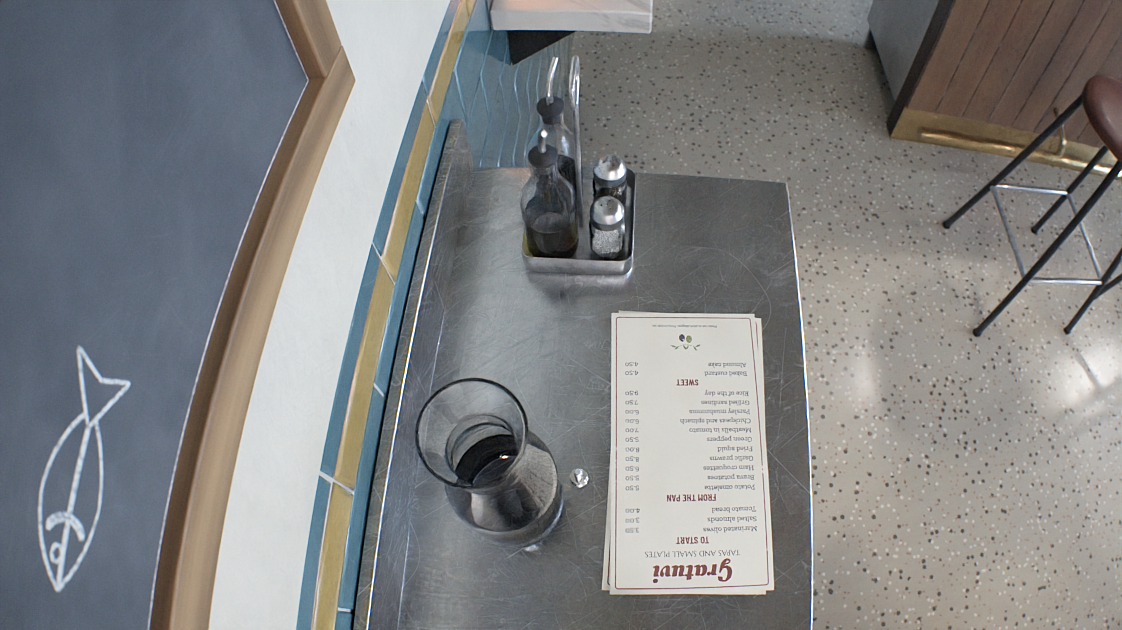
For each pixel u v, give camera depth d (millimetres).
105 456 211
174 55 237
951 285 1765
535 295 740
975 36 1563
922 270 1789
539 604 588
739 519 620
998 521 1444
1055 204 1683
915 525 1457
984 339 1683
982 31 1540
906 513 1472
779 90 2121
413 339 622
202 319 286
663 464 647
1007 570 1382
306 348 425
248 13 291
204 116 270
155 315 247
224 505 285
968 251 1820
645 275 750
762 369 694
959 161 1987
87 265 200
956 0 1469
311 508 433
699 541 611
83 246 196
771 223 781
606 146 2003
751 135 2022
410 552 611
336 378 478
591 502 634
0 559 142
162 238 249
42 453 173
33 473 167
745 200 797
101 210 205
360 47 467
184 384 272
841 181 1938
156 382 249
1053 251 1355
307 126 358
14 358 160
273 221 330
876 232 1850
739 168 1959
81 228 194
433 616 582
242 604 328
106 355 214
